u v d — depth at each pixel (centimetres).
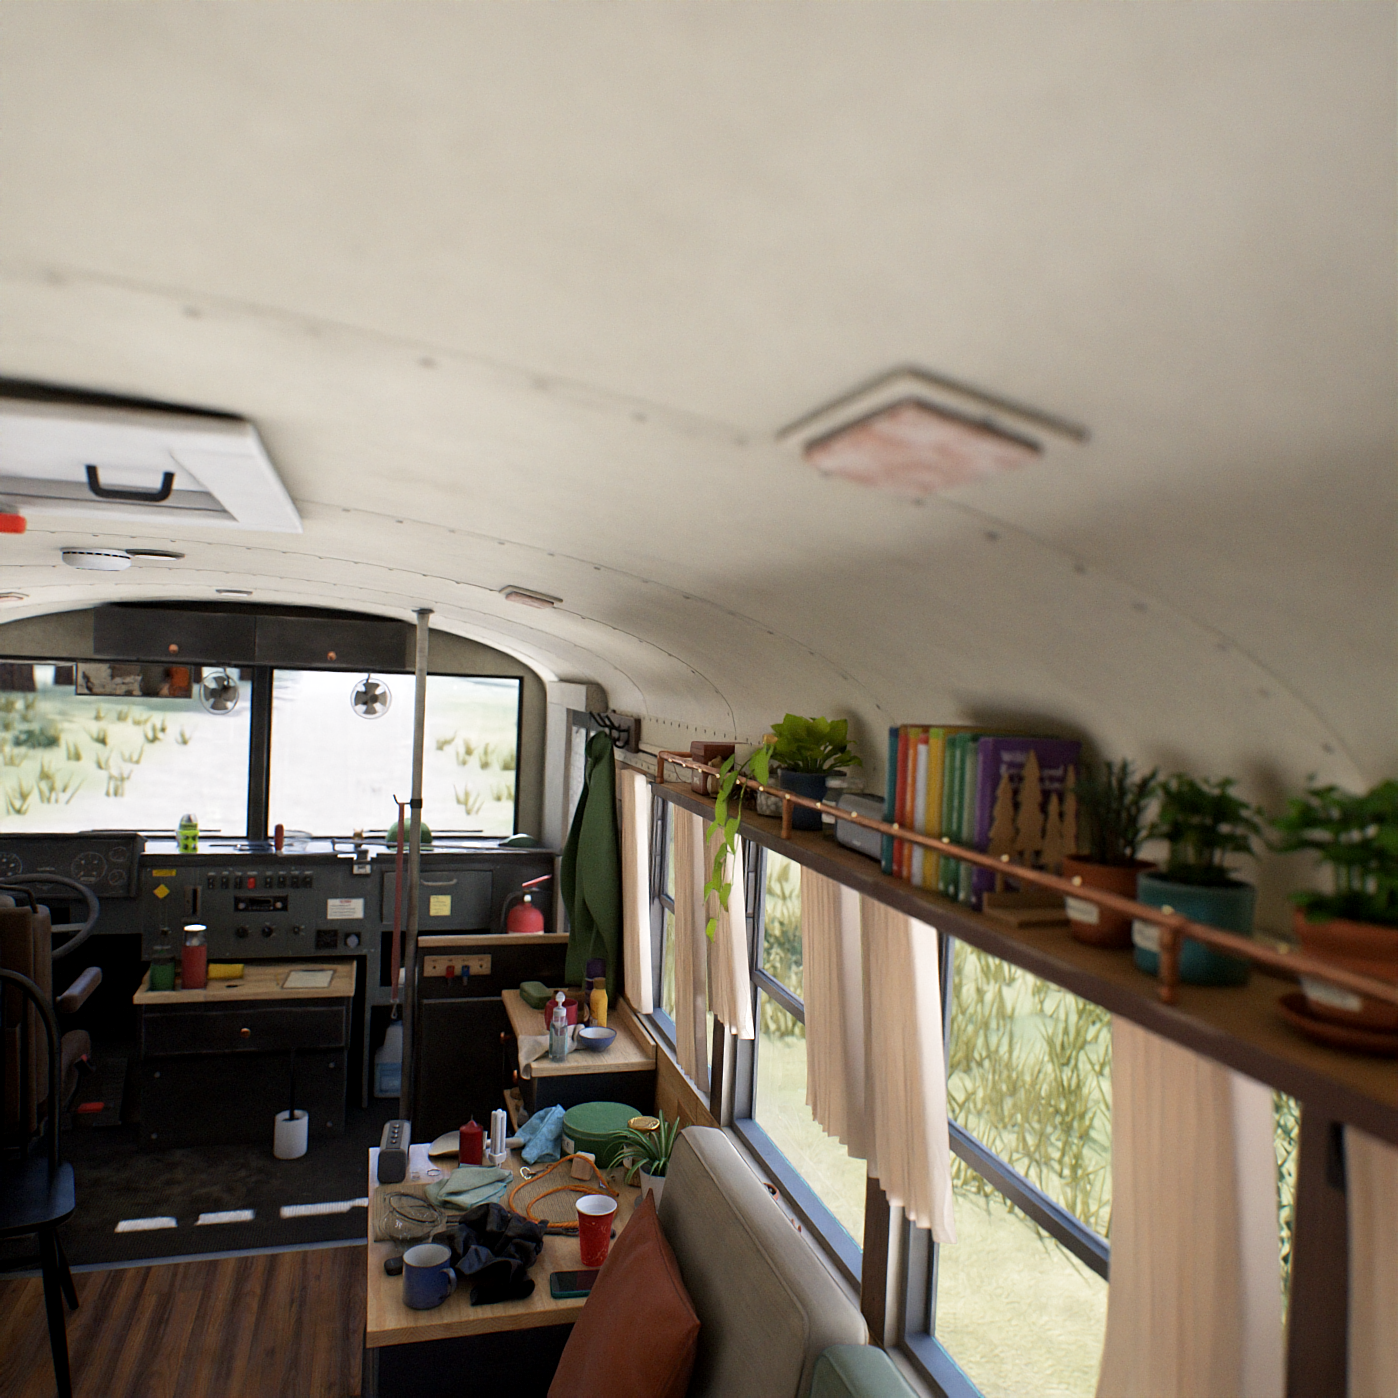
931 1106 140.3
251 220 47.6
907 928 142.7
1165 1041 95.8
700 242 42.5
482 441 85.1
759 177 36.7
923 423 53.3
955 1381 148.5
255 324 62.8
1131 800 90.8
